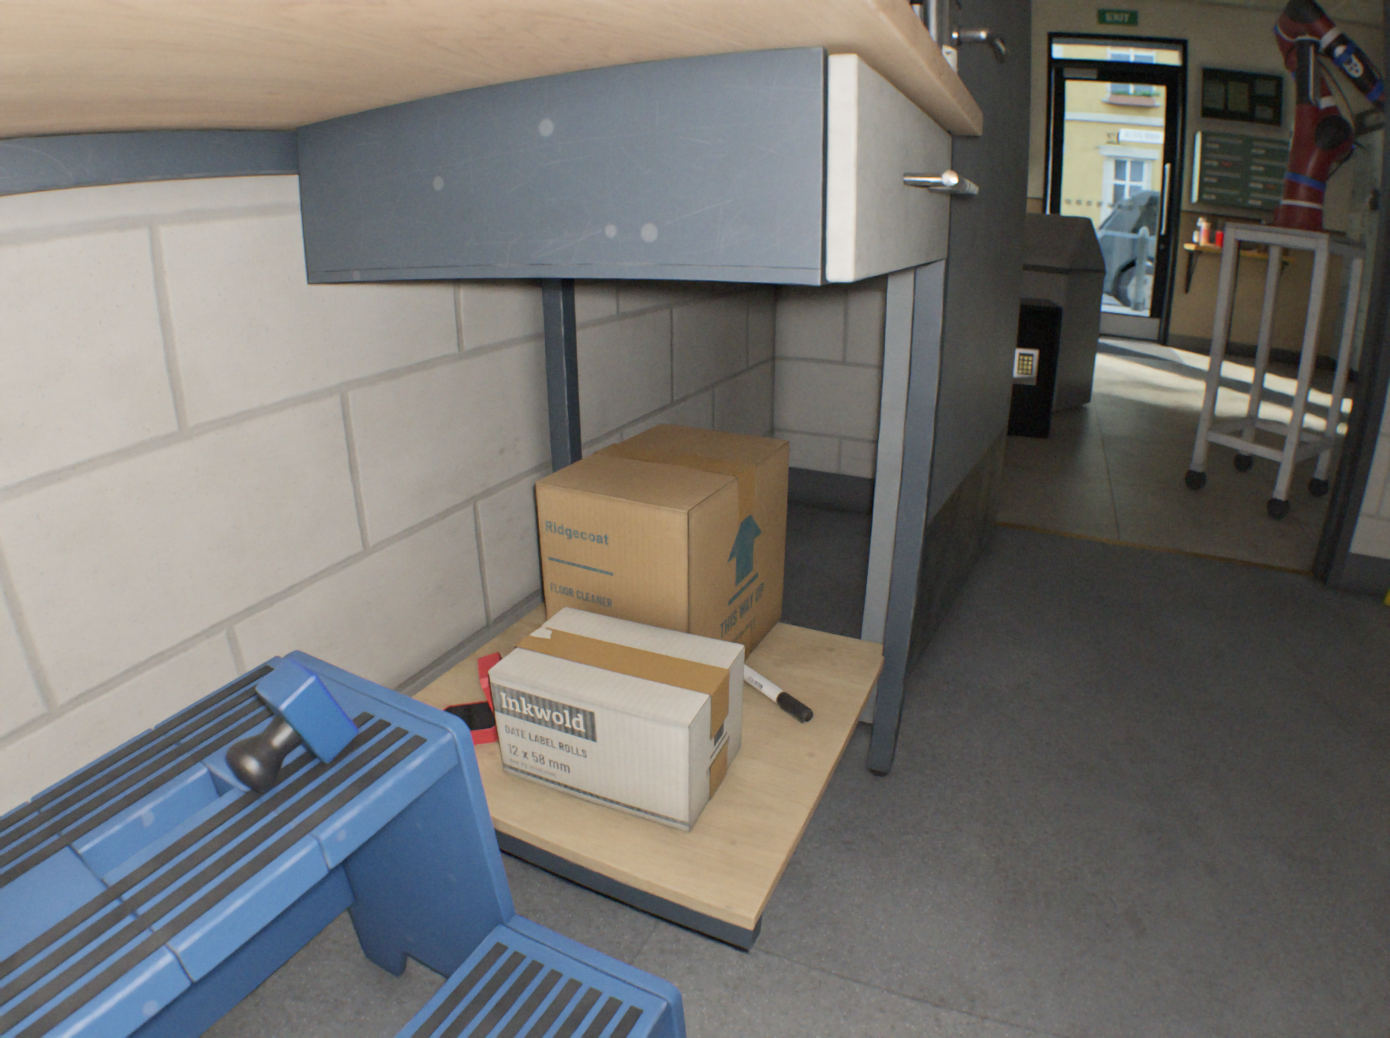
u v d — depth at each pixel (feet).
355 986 2.401
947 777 3.492
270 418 2.398
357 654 2.902
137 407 1.958
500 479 3.581
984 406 4.844
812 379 6.625
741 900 2.078
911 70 1.541
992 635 4.727
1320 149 5.564
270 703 1.465
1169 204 16.169
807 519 6.656
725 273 1.607
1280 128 13.852
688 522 2.609
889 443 3.397
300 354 2.467
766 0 1.061
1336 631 4.413
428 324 3.000
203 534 2.222
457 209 1.871
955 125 2.384
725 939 2.101
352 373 2.691
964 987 2.383
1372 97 5.293
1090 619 4.847
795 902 2.833
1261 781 3.177
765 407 6.680
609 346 4.263
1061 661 4.389
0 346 1.560
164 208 1.913
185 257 2.011
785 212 1.504
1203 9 13.830
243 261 2.196
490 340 3.360
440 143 1.831
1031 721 3.857
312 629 2.681
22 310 1.597
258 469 2.384
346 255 2.103
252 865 1.271
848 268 1.471
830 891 2.877
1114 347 16.212
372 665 2.984
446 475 3.241
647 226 1.652
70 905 1.106
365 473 2.825
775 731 2.843
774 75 1.418
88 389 1.810
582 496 2.798
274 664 1.952
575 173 1.689
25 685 1.713
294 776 1.530
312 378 2.531
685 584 2.693
